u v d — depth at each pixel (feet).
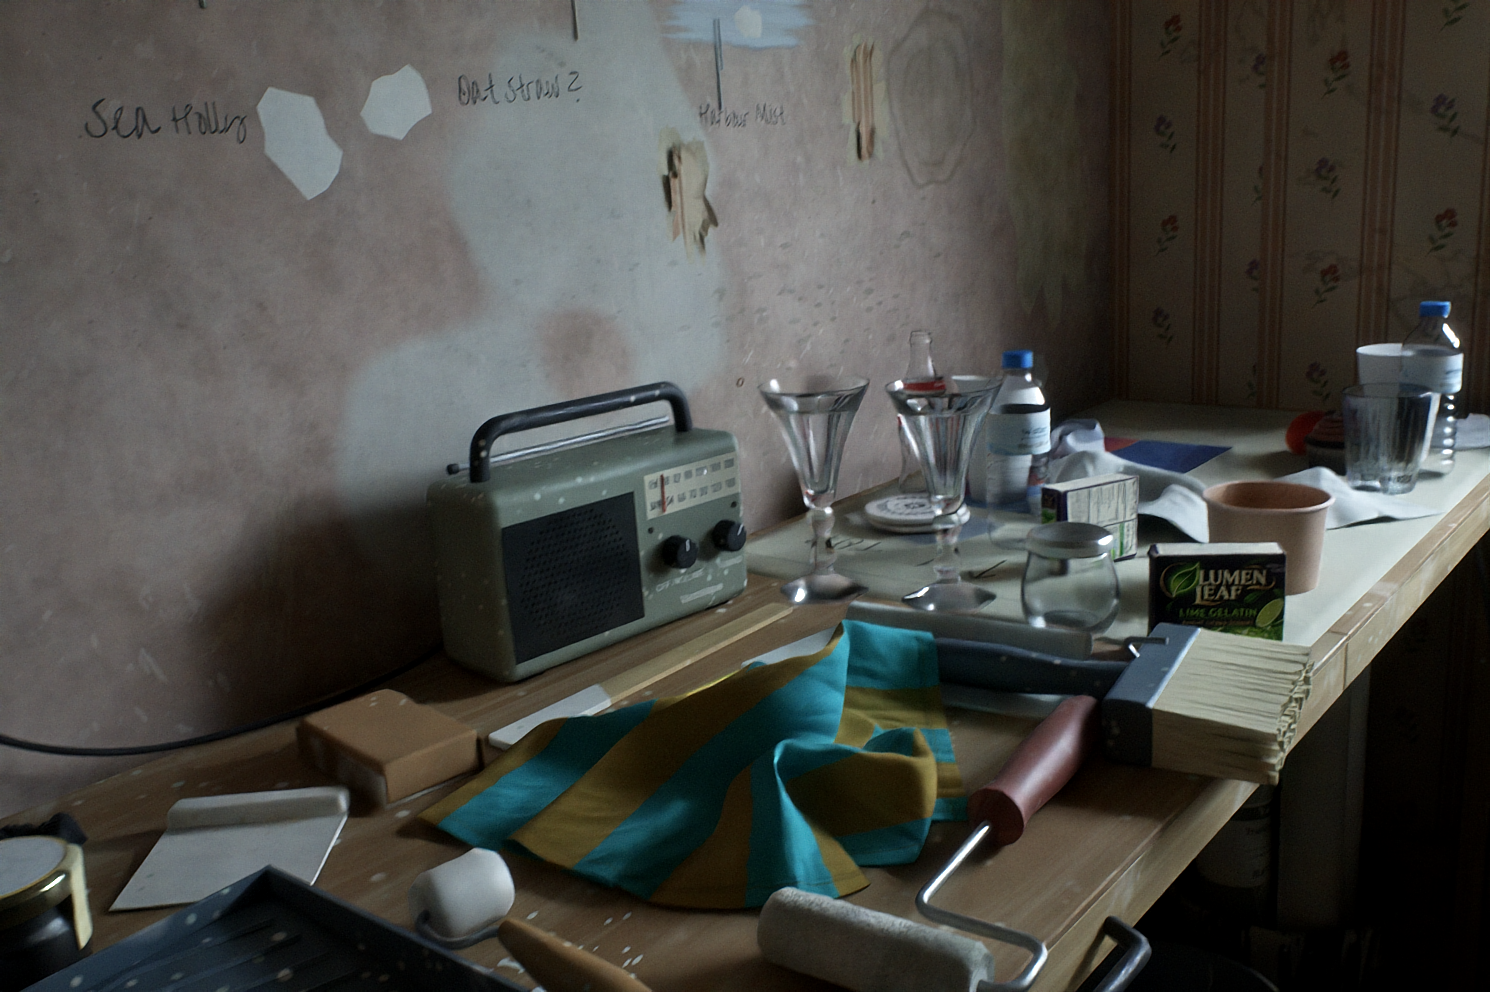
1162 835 2.181
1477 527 3.990
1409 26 5.033
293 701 2.992
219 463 2.791
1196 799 2.292
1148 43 5.709
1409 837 5.479
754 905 1.983
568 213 3.476
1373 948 4.866
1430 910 5.748
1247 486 3.446
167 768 2.642
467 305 3.252
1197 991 4.805
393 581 3.170
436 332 3.189
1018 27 5.197
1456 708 5.485
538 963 1.772
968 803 2.142
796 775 2.193
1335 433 4.340
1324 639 2.930
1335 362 5.493
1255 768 2.250
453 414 3.255
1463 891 5.340
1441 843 5.651
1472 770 5.210
